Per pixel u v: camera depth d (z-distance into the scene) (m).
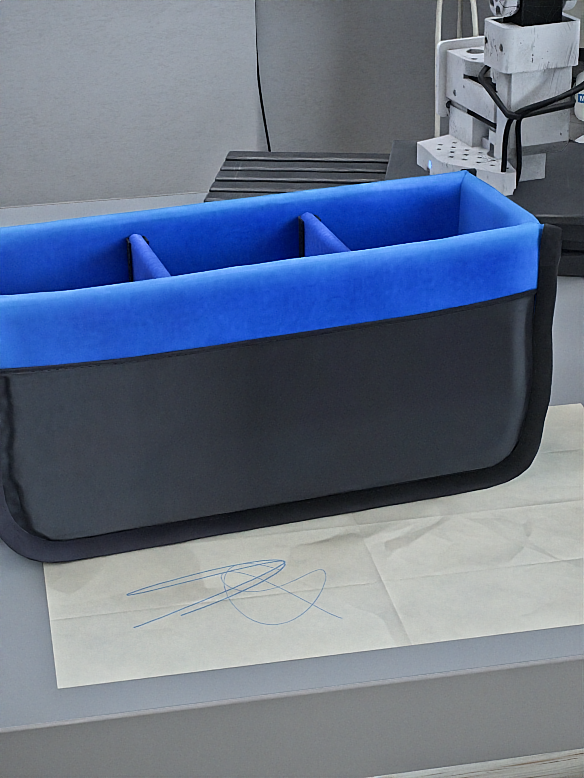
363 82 2.864
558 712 0.723
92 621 0.747
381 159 1.214
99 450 0.773
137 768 0.695
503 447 0.842
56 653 0.725
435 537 0.807
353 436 0.812
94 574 0.783
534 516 0.824
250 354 0.778
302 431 0.801
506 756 0.727
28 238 0.822
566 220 1.079
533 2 1.064
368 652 0.721
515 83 1.078
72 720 0.681
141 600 0.762
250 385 0.784
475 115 1.152
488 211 0.854
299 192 0.861
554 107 1.086
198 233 0.850
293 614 0.749
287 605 0.756
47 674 0.712
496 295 0.808
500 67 1.075
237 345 0.773
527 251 0.805
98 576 0.782
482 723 0.718
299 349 0.784
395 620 0.743
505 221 0.836
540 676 0.713
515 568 0.780
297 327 0.781
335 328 0.785
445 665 0.712
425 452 0.829
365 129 2.898
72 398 0.760
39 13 2.482
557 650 0.720
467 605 0.753
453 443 0.832
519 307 0.814
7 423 0.759
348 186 0.868
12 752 0.681
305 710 0.698
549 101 1.065
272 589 0.768
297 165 1.204
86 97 2.544
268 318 0.774
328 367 0.792
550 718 0.723
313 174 1.185
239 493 0.806
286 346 0.781
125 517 0.792
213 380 0.777
